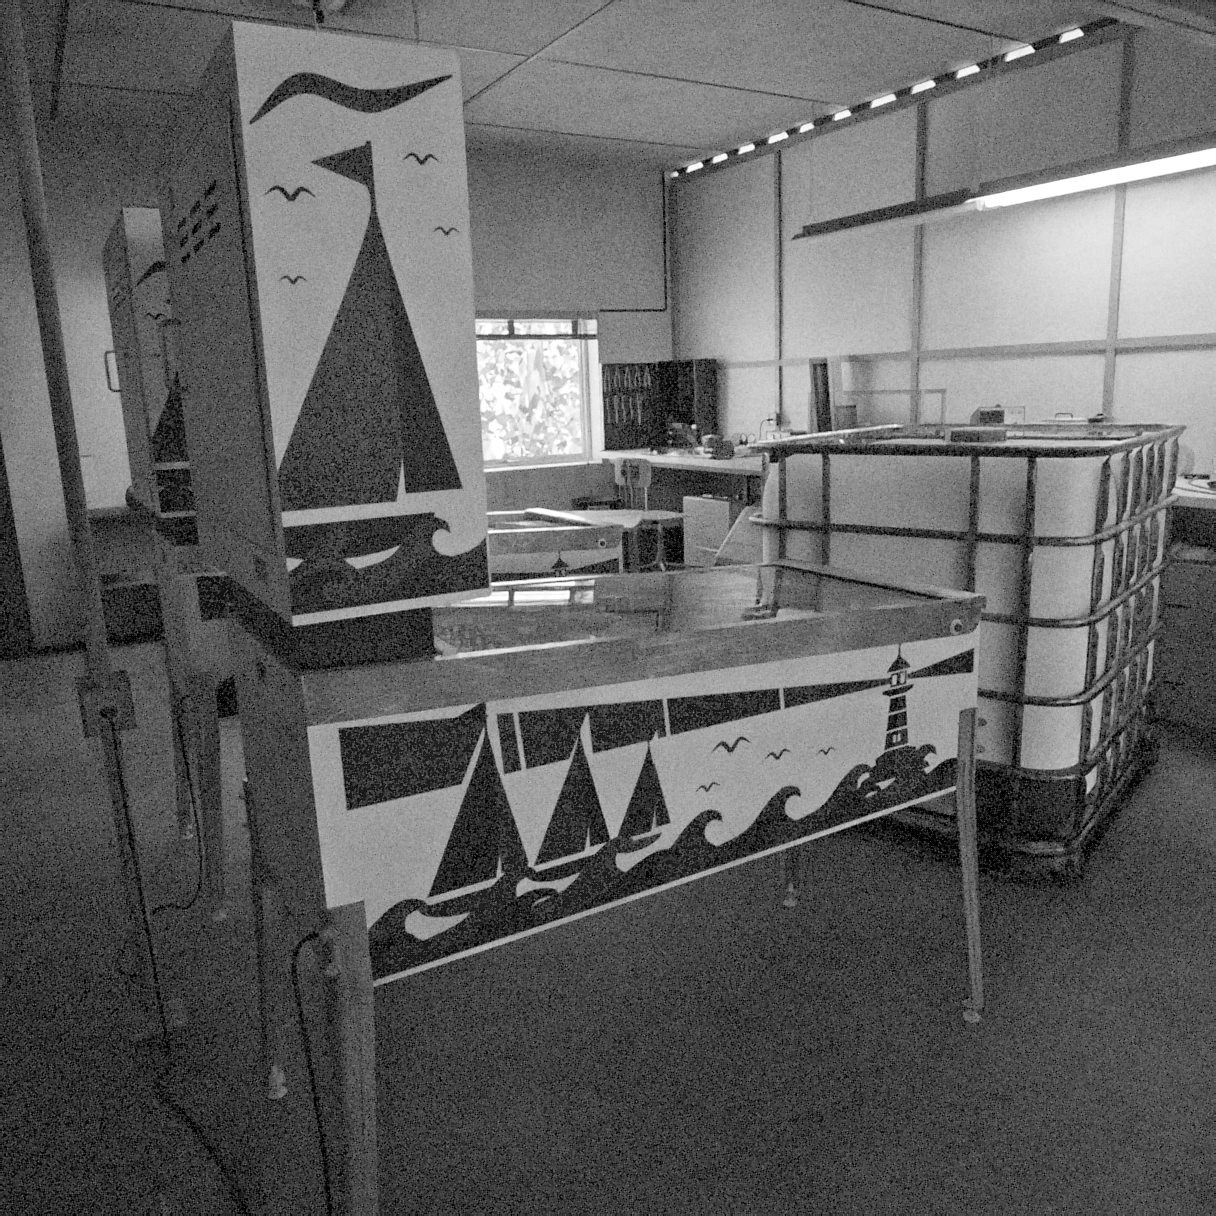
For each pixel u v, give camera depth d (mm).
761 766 1694
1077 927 2444
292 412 1120
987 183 4569
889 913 2549
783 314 6559
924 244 5477
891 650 1812
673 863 1630
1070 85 4600
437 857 1403
